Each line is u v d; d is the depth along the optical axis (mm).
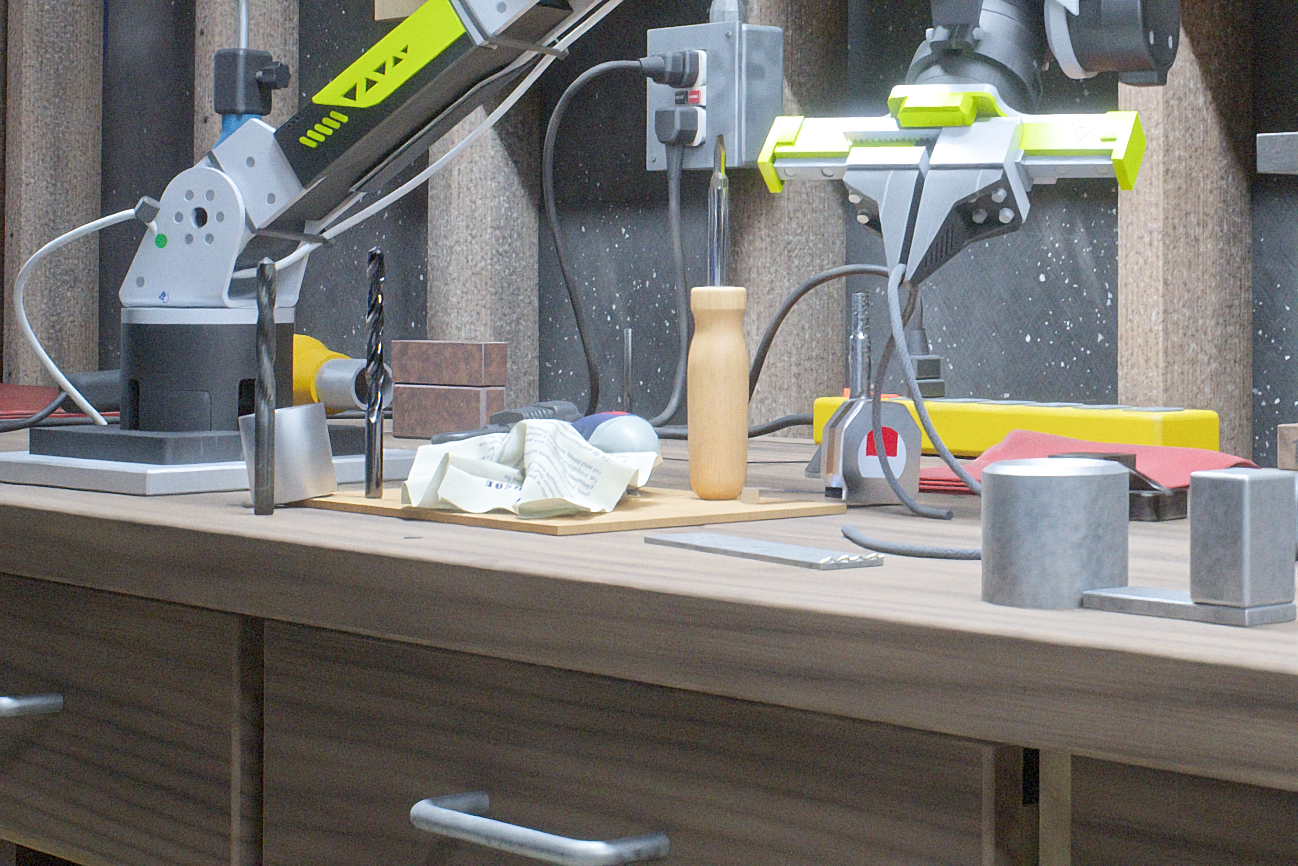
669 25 2272
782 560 1091
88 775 1368
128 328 1522
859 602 962
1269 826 863
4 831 1477
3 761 1435
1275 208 1814
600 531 1224
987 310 2000
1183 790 889
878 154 1303
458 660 1143
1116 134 1287
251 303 1533
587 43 2349
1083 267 1935
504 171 2367
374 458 1352
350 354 2601
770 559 1098
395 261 2550
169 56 2863
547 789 1097
